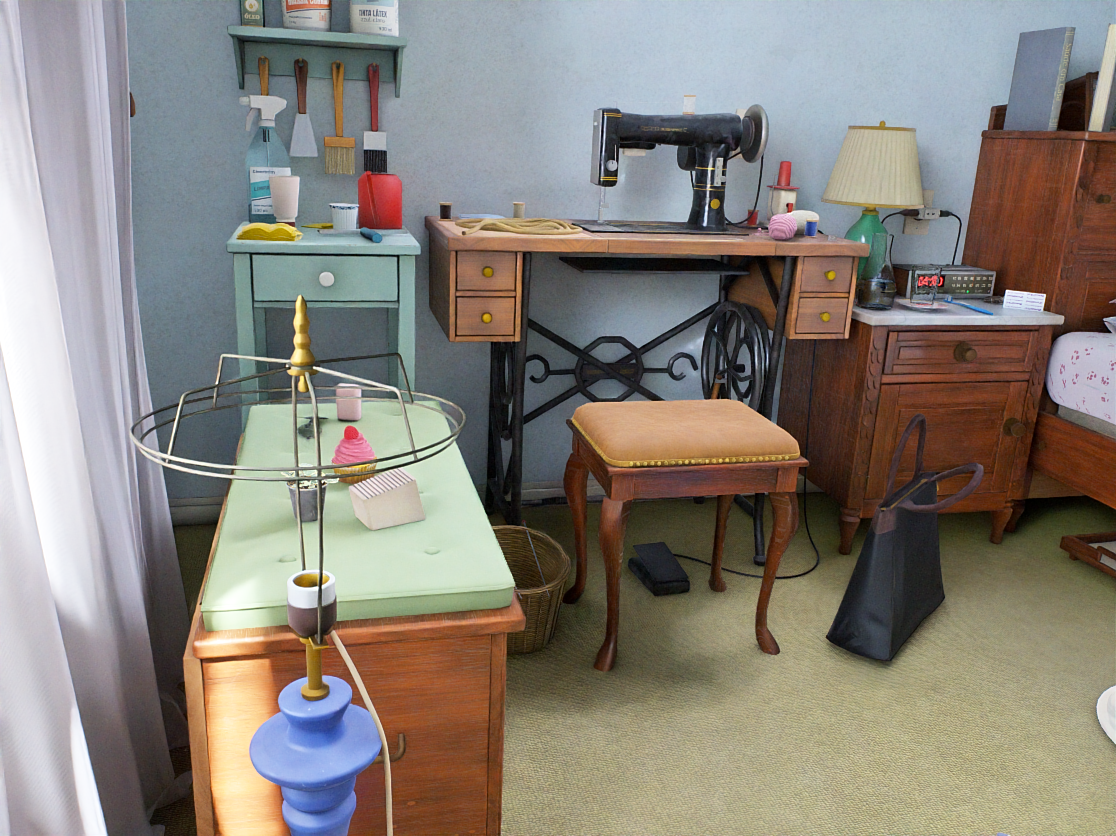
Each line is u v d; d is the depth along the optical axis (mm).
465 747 1136
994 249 2482
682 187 2364
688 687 1716
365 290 1830
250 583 1054
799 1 2298
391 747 1111
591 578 2121
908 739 1594
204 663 1024
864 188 2217
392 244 1817
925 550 1932
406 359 1895
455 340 1906
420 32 2113
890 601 1806
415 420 1647
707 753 1533
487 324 1910
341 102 2077
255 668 1041
